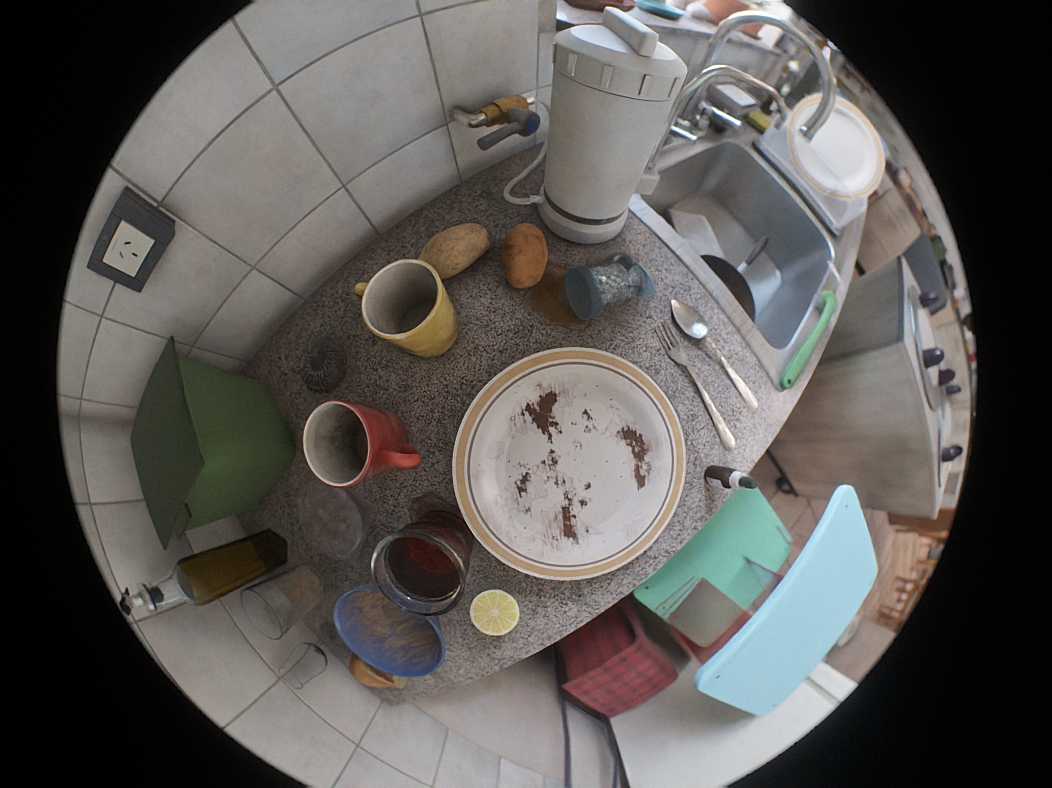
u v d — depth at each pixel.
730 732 0.203
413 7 0.107
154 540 0.133
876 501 0.461
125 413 0.157
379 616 0.268
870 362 0.369
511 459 0.297
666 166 0.380
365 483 0.309
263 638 0.190
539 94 0.290
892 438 0.355
